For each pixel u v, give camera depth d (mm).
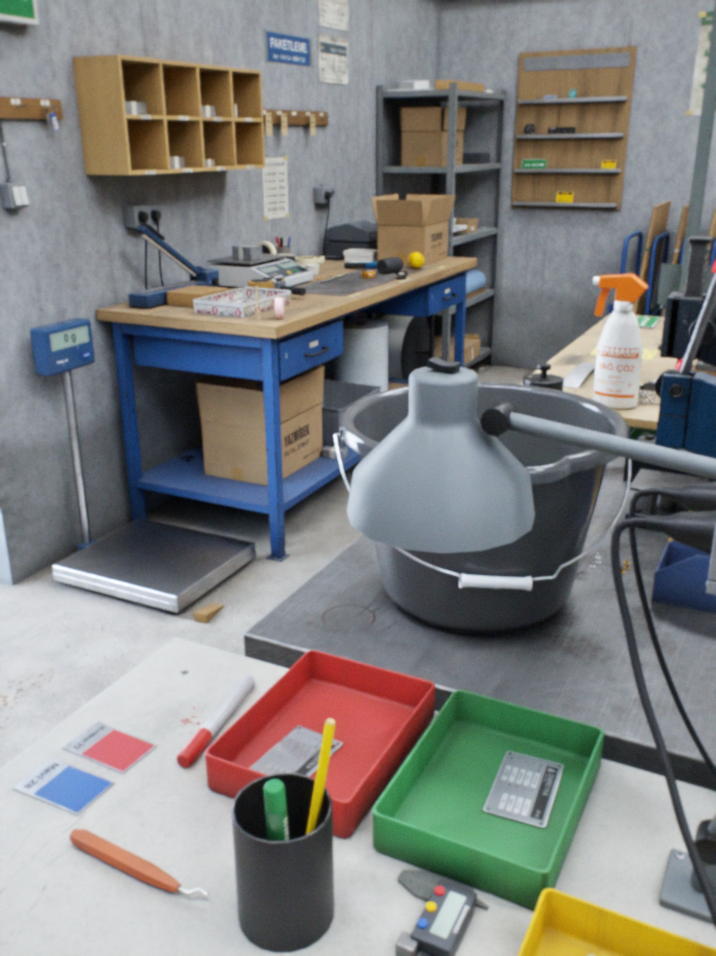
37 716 2367
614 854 758
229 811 809
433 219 4224
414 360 5001
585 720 930
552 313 5676
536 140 5383
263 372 3003
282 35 4003
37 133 2873
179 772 859
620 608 727
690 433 1330
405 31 5075
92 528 3371
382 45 4856
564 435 647
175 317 3060
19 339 2928
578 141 5279
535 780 837
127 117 2952
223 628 2778
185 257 3623
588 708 949
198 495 3307
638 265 5321
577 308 5596
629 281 1729
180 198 3542
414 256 4076
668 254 5263
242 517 3592
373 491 671
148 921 698
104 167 3035
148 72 3082
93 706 960
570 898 666
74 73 2971
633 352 1761
